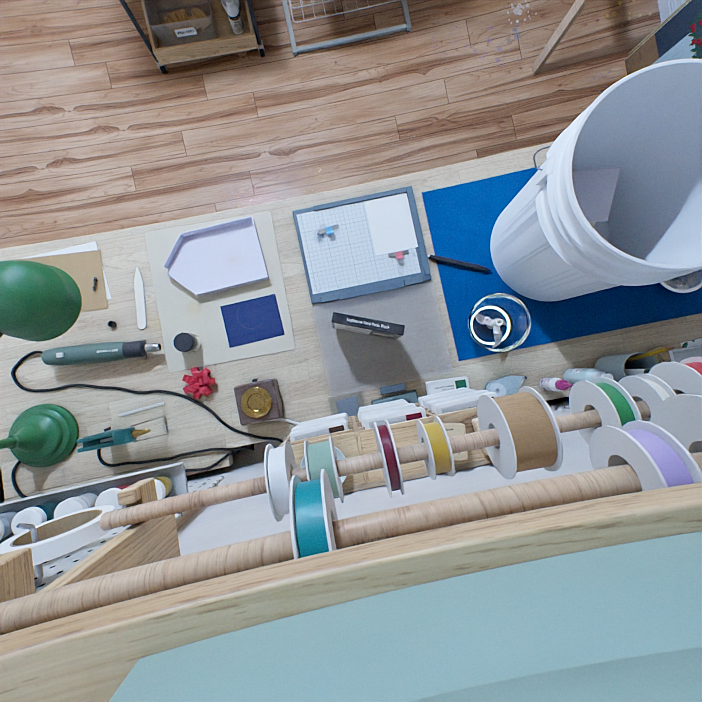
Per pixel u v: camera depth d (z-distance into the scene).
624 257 0.613
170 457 0.941
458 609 0.126
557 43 1.770
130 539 0.370
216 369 0.959
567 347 0.961
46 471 0.946
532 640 0.109
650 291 0.967
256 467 0.949
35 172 1.876
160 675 0.130
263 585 0.145
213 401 0.954
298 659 0.121
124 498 0.388
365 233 0.970
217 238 0.974
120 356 0.918
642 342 0.961
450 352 0.960
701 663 0.091
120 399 0.955
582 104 1.891
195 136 1.887
